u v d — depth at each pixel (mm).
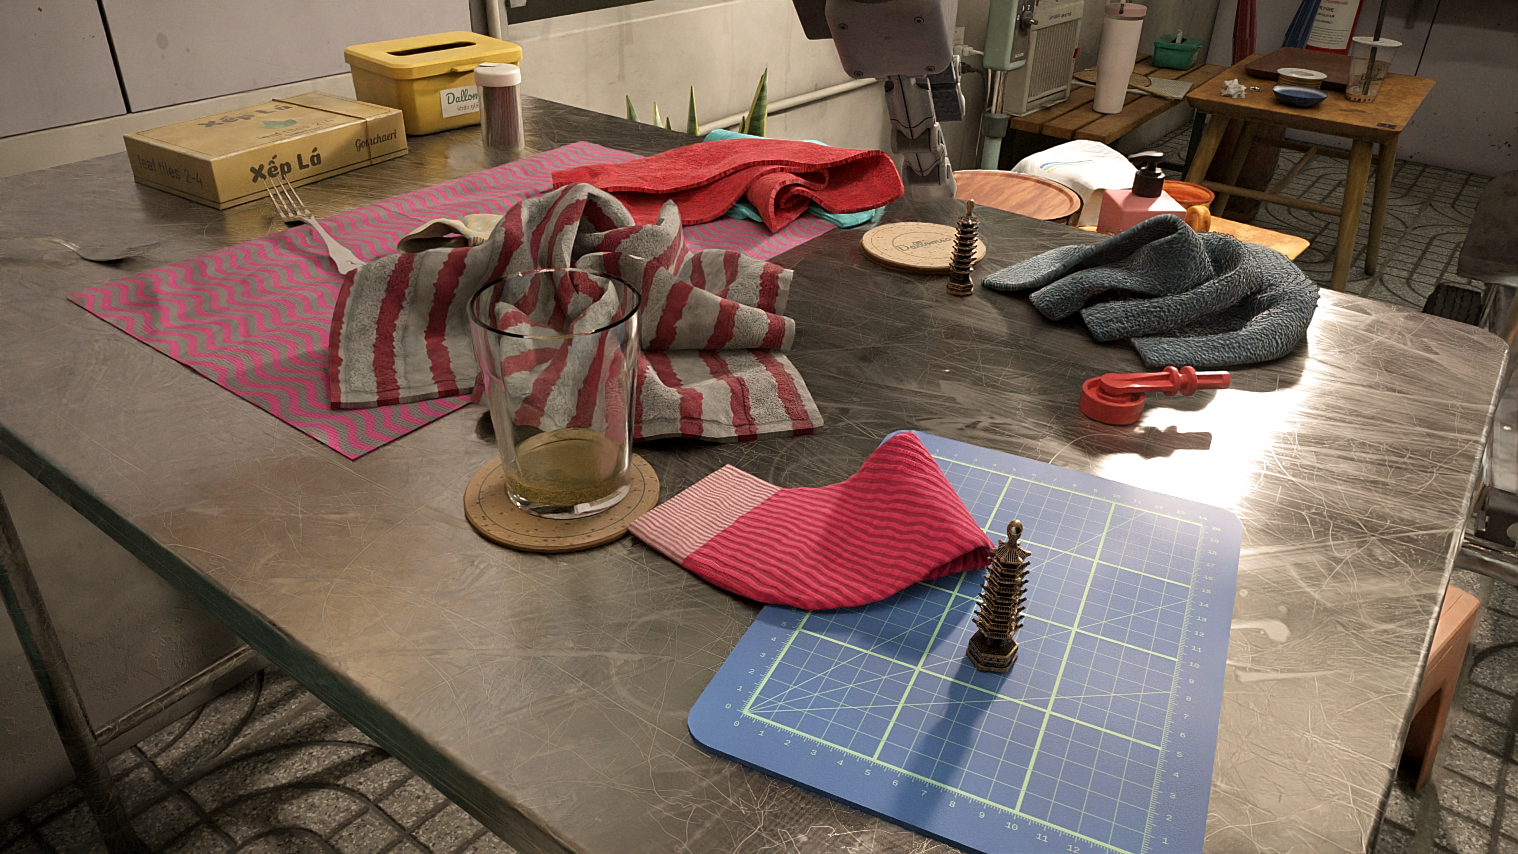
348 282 606
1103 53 2469
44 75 985
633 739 374
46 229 779
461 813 1228
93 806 1067
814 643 415
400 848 1185
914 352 642
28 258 731
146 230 782
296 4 1155
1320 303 725
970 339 660
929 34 465
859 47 479
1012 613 395
